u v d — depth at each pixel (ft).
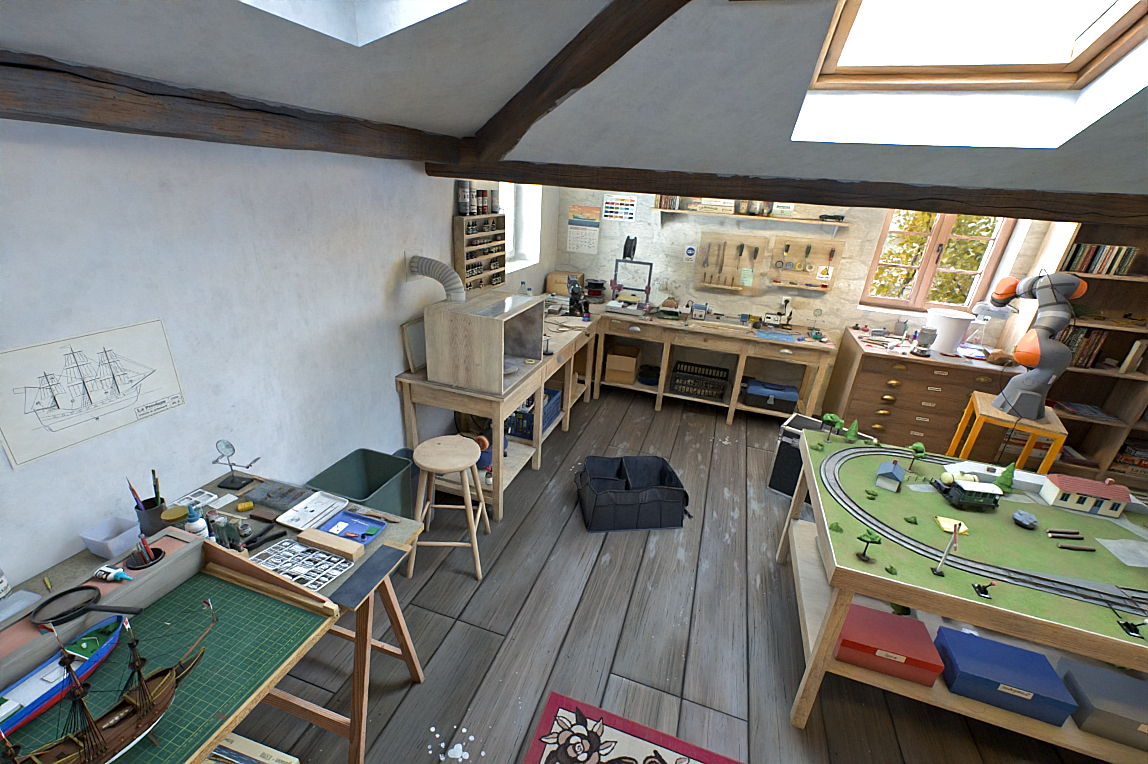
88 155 4.188
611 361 14.241
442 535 8.775
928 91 5.326
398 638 5.698
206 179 5.092
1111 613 4.731
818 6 3.879
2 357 3.916
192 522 4.595
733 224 13.512
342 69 4.478
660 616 7.450
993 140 5.308
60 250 4.124
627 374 14.308
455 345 8.124
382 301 7.981
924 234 12.791
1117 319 11.681
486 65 5.103
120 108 3.788
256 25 3.476
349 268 7.168
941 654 5.865
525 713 5.989
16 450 4.094
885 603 6.719
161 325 4.930
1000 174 5.853
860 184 6.558
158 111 4.019
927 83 5.220
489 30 4.299
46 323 4.123
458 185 9.347
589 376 14.071
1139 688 5.426
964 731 6.194
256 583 4.251
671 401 14.885
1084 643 4.553
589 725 5.888
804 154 6.124
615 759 5.571
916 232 12.829
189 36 3.454
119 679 3.482
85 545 4.680
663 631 7.206
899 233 12.947
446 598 7.497
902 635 5.808
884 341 12.221
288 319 6.328
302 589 4.139
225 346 5.597
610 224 14.545
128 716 3.032
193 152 4.935
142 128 3.955
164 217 4.792
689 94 5.294
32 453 4.191
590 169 7.570
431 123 6.851
